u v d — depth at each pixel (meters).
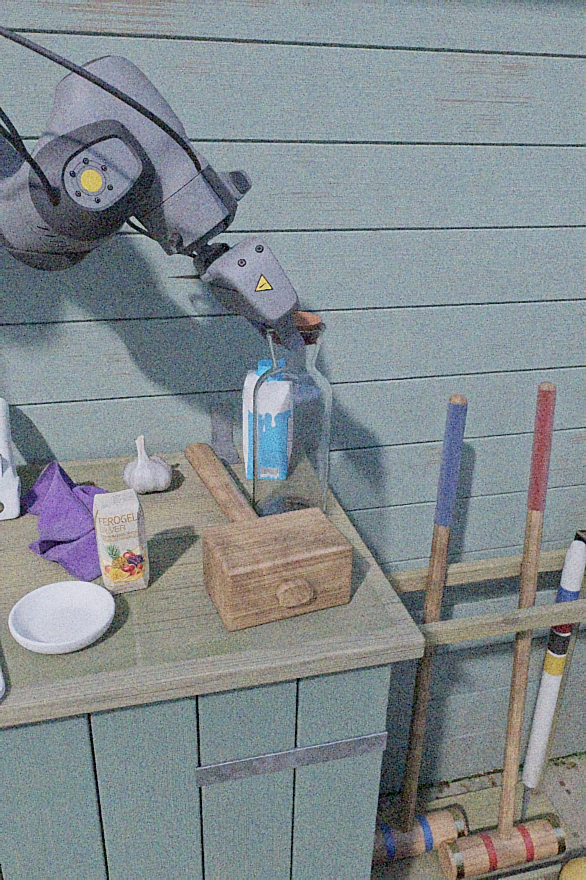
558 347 1.162
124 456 1.029
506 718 1.493
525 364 1.160
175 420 1.047
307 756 0.742
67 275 0.931
